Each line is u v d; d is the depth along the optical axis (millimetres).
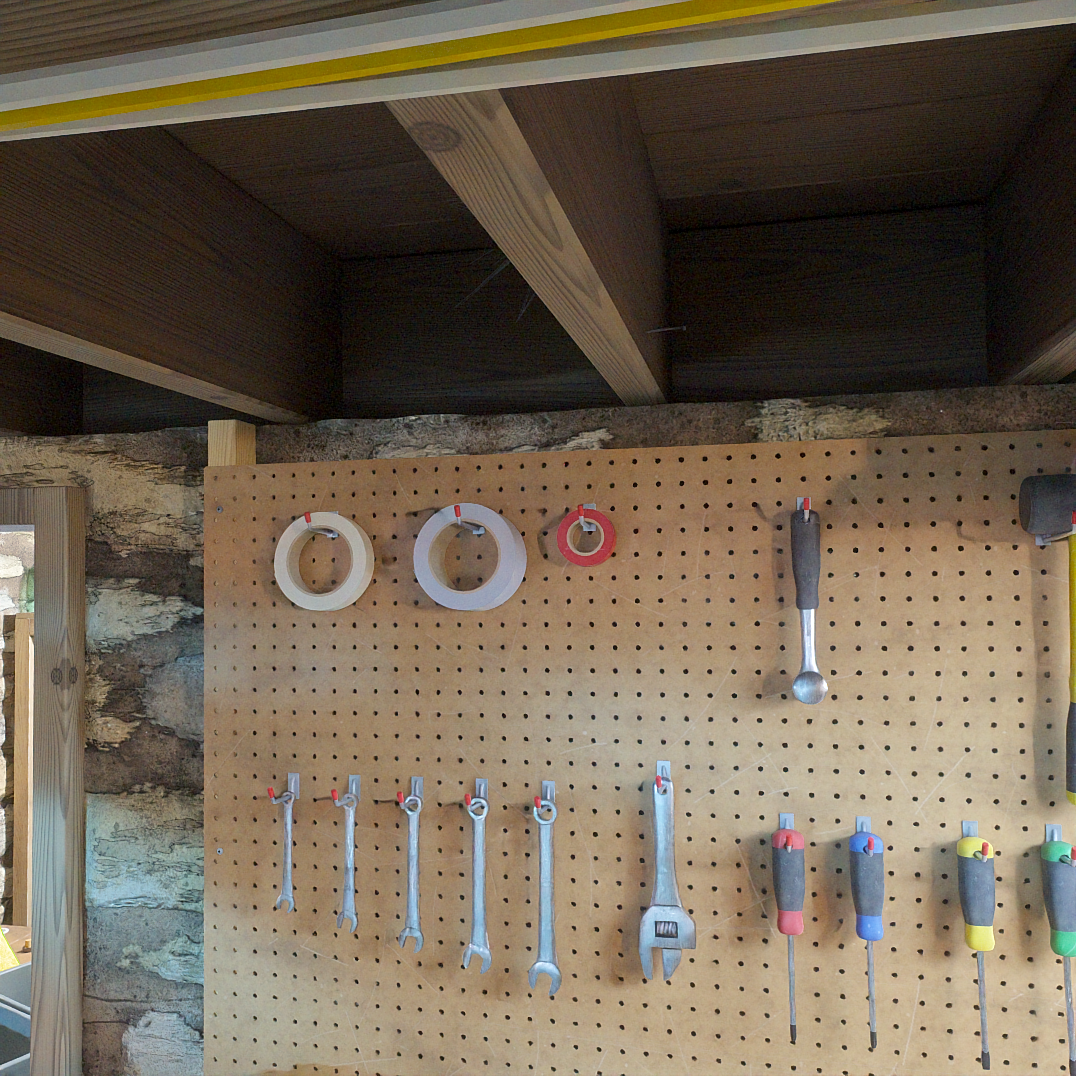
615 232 759
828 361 1211
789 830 1010
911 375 1190
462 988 1182
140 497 1277
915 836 1004
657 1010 1055
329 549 1156
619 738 1074
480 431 1196
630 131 870
